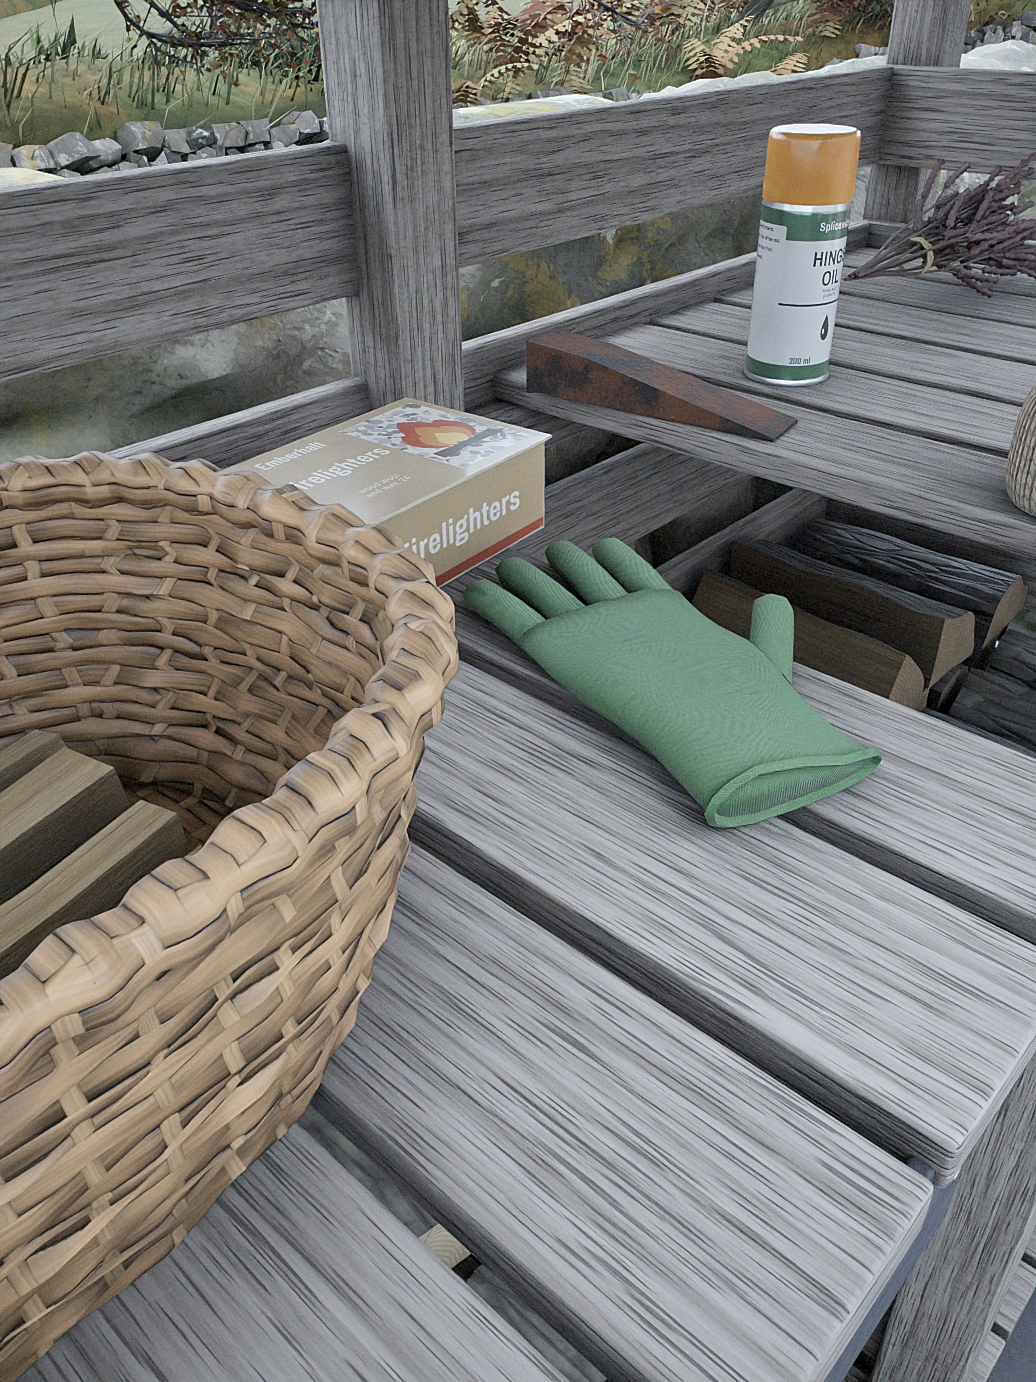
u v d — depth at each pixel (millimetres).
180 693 421
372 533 336
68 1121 218
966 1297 769
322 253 732
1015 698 1176
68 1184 229
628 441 1211
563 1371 761
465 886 397
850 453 741
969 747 465
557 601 537
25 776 372
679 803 435
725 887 395
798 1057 338
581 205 899
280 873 223
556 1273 280
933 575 1271
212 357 779
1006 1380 1316
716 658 491
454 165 737
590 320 960
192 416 796
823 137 761
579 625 513
